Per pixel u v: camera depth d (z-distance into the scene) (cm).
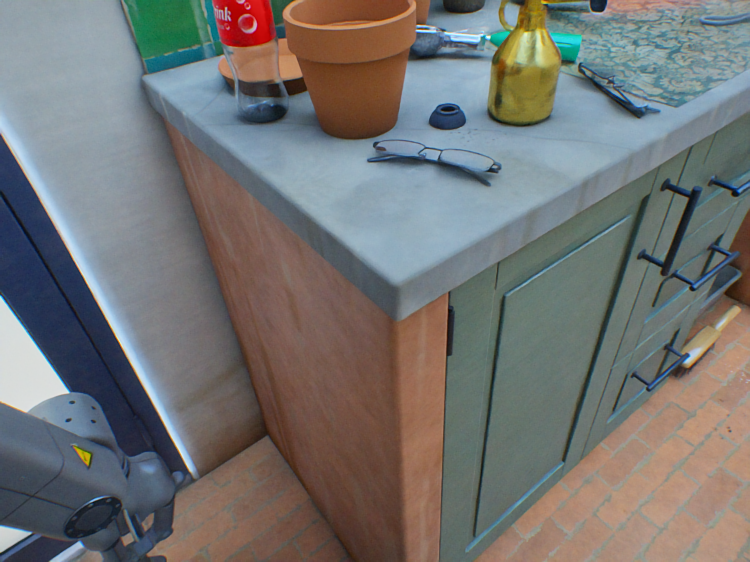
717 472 119.7
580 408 95.4
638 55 69.8
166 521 69.8
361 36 48.5
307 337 67.5
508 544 109.9
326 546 111.3
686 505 114.6
